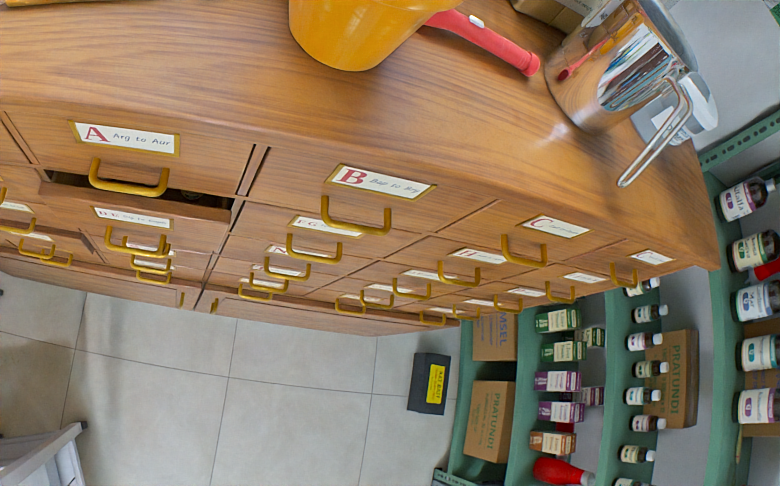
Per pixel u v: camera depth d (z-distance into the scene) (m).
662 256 0.293
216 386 1.433
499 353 1.171
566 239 0.335
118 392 1.427
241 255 0.654
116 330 1.493
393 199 0.356
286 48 0.291
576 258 0.378
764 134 0.227
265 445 1.366
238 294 0.928
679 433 0.489
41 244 0.802
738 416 0.250
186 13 0.301
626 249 0.313
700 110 0.184
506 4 0.324
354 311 0.867
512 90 0.287
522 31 0.312
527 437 0.929
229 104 0.275
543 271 0.449
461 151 0.266
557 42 0.313
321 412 1.397
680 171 0.271
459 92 0.283
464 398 1.279
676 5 0.241
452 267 0.514
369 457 1.339
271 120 0.271
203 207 0.433
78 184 0.555
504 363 1.310
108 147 0.363
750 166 0.338
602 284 0.441
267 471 1.337
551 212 0.271
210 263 0.756
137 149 0.358
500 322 1.198
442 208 0.349
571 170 0.264
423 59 0.292
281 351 1.467
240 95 0.277
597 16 0.210
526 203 0.271
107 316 1.508
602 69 0.219
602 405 0.831
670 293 0.644
